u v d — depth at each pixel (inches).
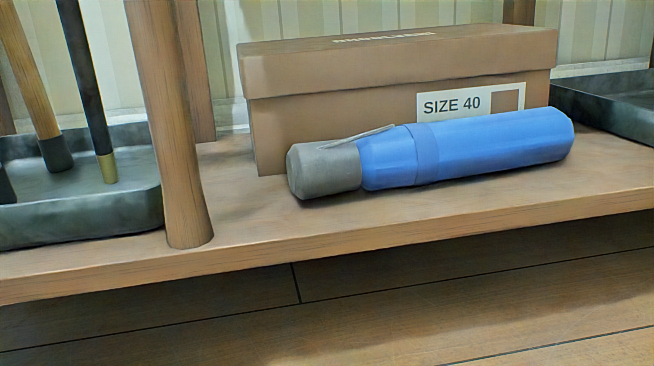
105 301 20.41
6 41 18.43
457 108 19.34
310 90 17.94
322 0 24.69
